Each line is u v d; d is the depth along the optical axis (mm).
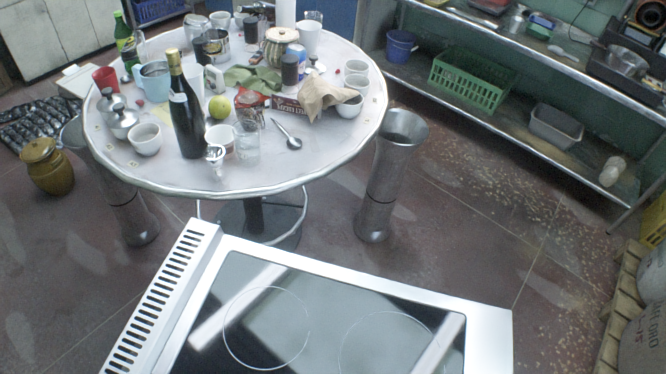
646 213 2074
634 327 1322
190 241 719
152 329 595
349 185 2115
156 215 1878
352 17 2406
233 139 893
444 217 2004
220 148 852
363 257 1801
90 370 1332
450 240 1902
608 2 1782
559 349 1520
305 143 999
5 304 1461
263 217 1797
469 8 2041
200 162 925
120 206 1538
